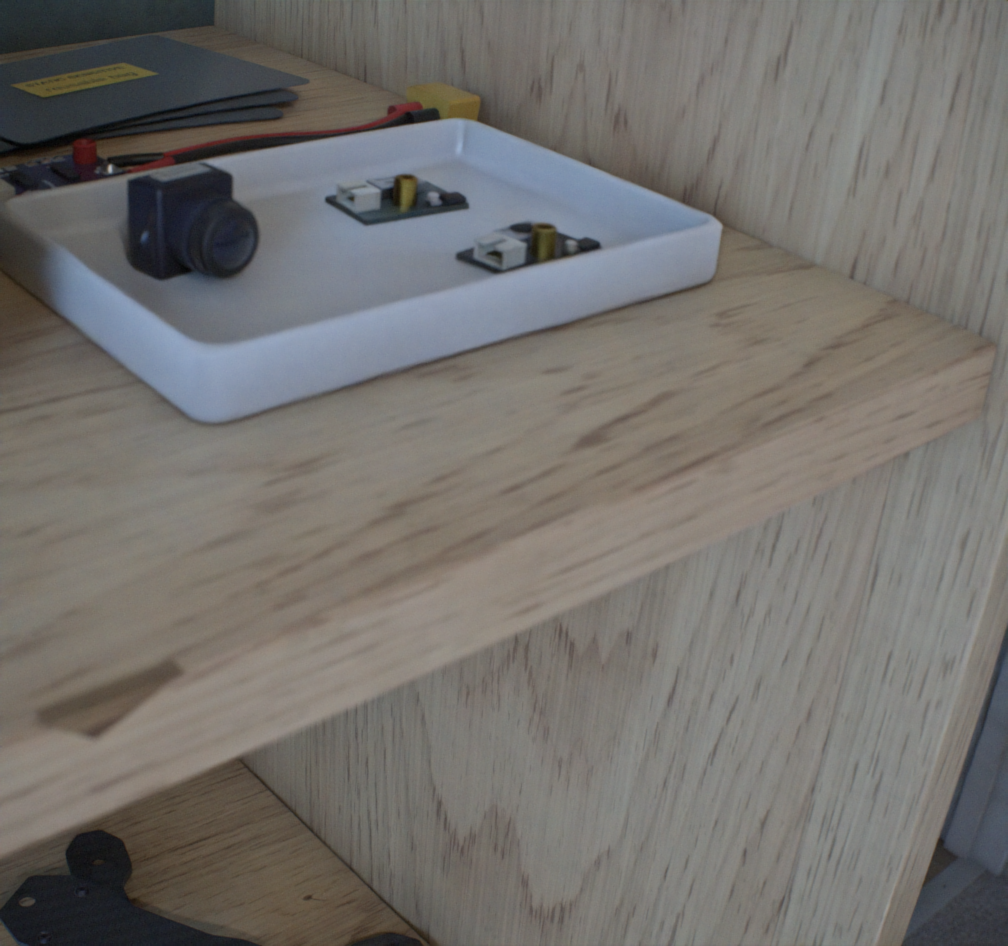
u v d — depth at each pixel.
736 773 0.401
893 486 0.334
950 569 0.327
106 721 0.176
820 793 0.377
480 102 0.408
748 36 0.330
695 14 0.341
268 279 0.287
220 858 0.591
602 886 0.463
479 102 0.394
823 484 0.272
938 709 0.340
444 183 0.348
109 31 0.478
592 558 0.231
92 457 0.228
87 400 0.245
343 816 0.587
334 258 0.299
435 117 0.390
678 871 0.432
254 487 0.224
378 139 0.347
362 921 0.567
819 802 0.379
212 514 0.216
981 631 0.328
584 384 0.265
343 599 0.199
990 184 0.293
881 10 0.301
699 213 0.312
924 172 0.304
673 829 0.428
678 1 0.343
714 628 0.393
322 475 0.229
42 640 0.185
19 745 0.169
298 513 0.218
